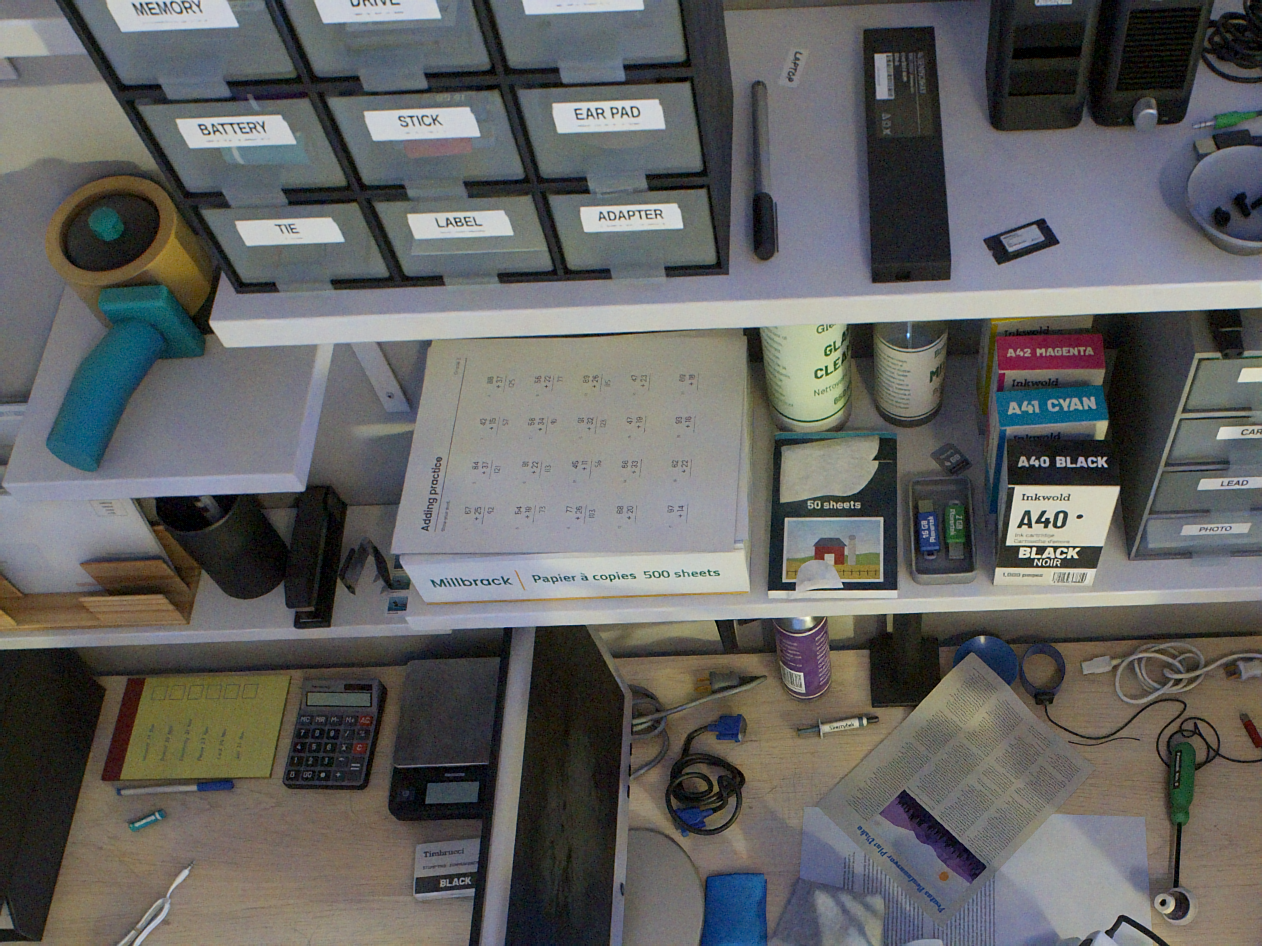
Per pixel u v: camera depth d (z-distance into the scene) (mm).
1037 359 828
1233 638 1360
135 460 778
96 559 1067
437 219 602
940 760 1308
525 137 565
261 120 551
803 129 679
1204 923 1228
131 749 1335
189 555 1092
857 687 1348
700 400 890
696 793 1272
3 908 1260
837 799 1293
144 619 1078
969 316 642
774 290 632
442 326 639
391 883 1268
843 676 1354
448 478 868
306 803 1308
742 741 1324
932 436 948
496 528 849
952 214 650
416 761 1286
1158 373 794
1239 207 640
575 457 873
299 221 601
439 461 874
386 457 1080
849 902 1211
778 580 884
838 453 925
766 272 637
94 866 1285
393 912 1255
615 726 1184
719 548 837
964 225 647
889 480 917
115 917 1261
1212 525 861
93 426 755
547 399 895
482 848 920
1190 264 631
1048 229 642
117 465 777
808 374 878
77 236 782
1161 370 786
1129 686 1339
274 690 1361
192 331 796
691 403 890
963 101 685
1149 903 1238
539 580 871
